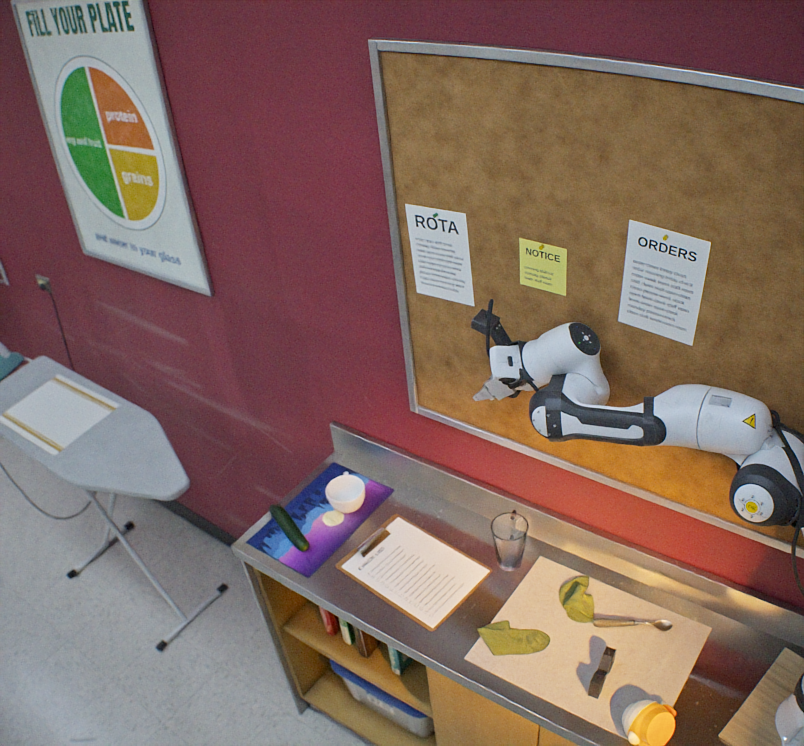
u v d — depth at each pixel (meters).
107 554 3.220
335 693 2.470
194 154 1.939
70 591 3.060
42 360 2.882
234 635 2.835
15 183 2.681
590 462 1.665
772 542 1.456
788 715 1.361
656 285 1.331
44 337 3.288
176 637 2.843
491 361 1.475
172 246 2.213
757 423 1.186
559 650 1.632
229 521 3.068
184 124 1.898
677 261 1.279
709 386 1.272
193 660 2.752
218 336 2.345
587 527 1.785
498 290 1.563
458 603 1.766
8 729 2.523
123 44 1.853
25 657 2.790
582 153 1.280
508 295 1.554
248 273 2.075
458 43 1.302
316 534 1.987
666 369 1.414
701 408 1.237
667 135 1.168
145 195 2.159
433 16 1.316
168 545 3.240
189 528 3.313
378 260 1.747
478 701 1.679
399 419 2.019
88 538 3.306
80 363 3.170
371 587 1.828
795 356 1.231
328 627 2.193
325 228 1.795
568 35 1.188
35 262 2.927
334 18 1.445
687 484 1.529
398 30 1.376
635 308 1.384
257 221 1.932
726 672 1.530
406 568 1.865
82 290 2.780
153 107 1.918
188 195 2.035
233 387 2.456
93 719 2.557
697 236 1.232
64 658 2.782
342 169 1.659
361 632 2.069
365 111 1.532
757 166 1.103
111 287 2.617
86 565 3.175
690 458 1.489
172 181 2.042
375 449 2.115
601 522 1.767
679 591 1.694
